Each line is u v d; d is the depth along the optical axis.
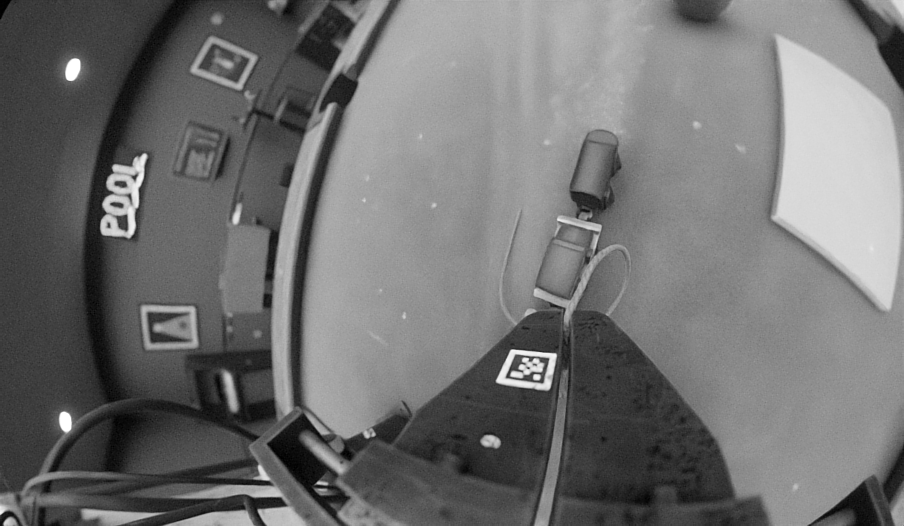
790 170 0.061
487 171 0.224
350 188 0.378
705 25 0.084
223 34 1.182
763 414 0.069
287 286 0.439
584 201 0.145
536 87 0.196
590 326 0.072
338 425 0.370
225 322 2.260
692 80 0.108
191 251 1.779
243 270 1.431
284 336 0.448
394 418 0.255
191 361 1.701
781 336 0.072
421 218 0.269
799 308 0.063
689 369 0.115
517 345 0.072
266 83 1.992
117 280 0.939
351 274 0.349
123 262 1.001
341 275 0.368
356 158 0.380
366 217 0.336
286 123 2.141
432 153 0.269
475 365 0.067
